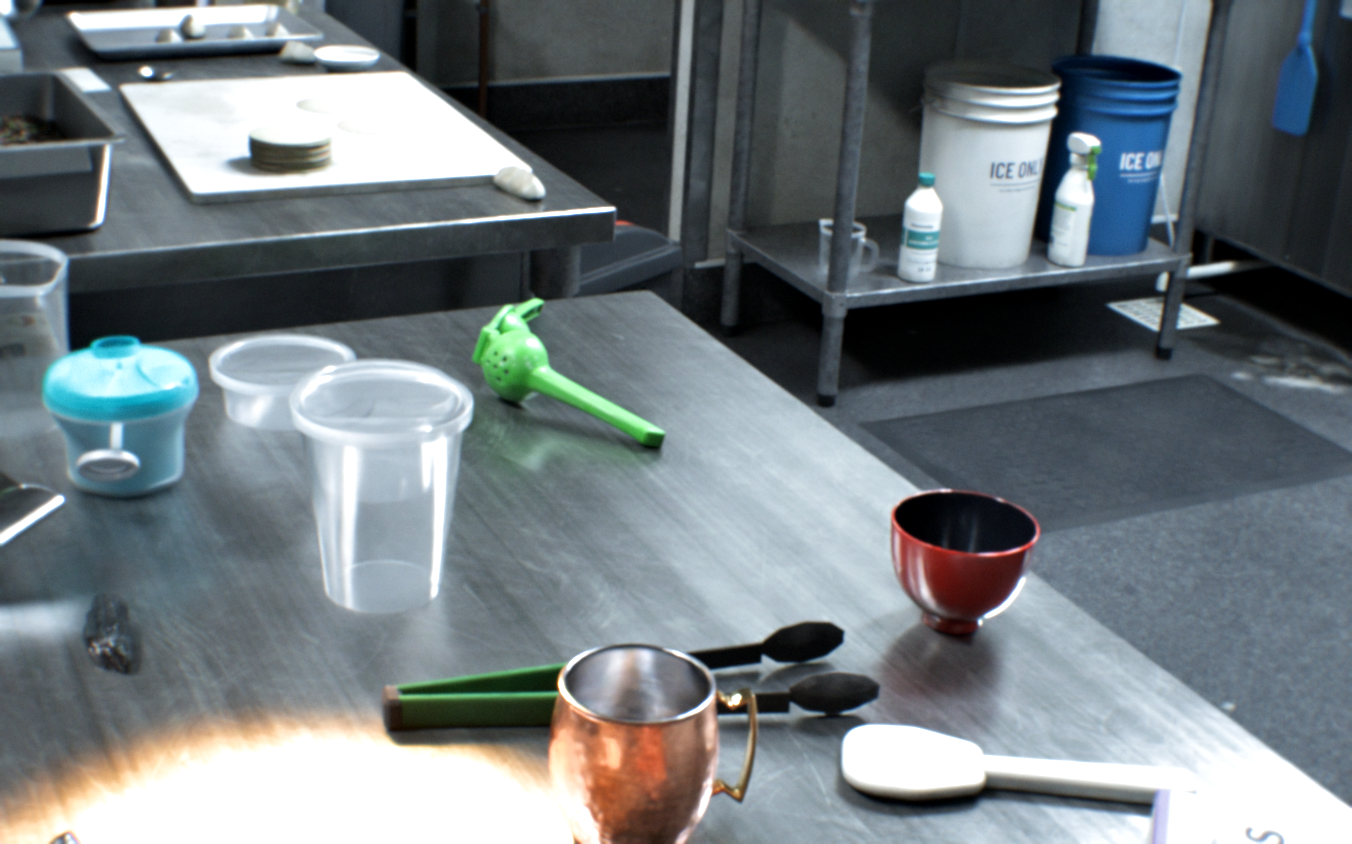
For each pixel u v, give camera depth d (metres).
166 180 2.028
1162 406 3.991
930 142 3.974
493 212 1.983
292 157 2.022
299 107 2.300
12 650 1.180
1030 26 4.382
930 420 3.841
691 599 1.298
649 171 5.511
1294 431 3.900
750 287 4.307
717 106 4.094
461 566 1.324
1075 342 4.350
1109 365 4.222
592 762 0.982
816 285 3.846
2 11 2.575
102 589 1.261
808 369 4.091
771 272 4.317
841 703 1.161
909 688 1.203
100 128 1.869
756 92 4.124
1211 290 4.774
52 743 1.087
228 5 2.944
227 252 1.847
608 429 1.565
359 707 1.145
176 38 2.604
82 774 1.060
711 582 1.323
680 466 1.504
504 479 1.462
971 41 4.324
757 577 1.334
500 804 1.059
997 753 1.137
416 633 1.233
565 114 5.919
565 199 2.042
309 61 2.575
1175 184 4.774
